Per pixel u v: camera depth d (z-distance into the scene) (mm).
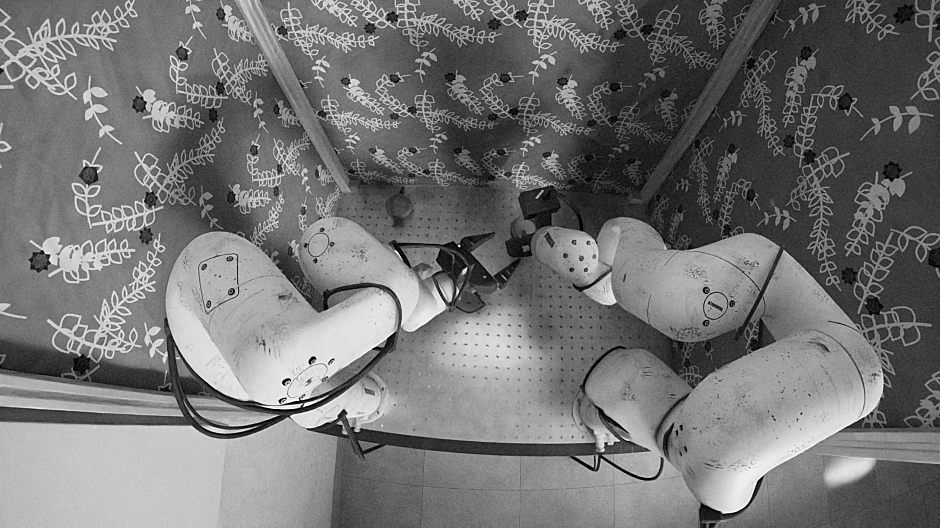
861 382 145
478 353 753
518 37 539
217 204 473
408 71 617
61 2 182
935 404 168
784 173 408
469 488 1295
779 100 404
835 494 1089
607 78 598
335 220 331
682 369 673
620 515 1202
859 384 145
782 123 404
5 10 138
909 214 215
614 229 501
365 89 659
